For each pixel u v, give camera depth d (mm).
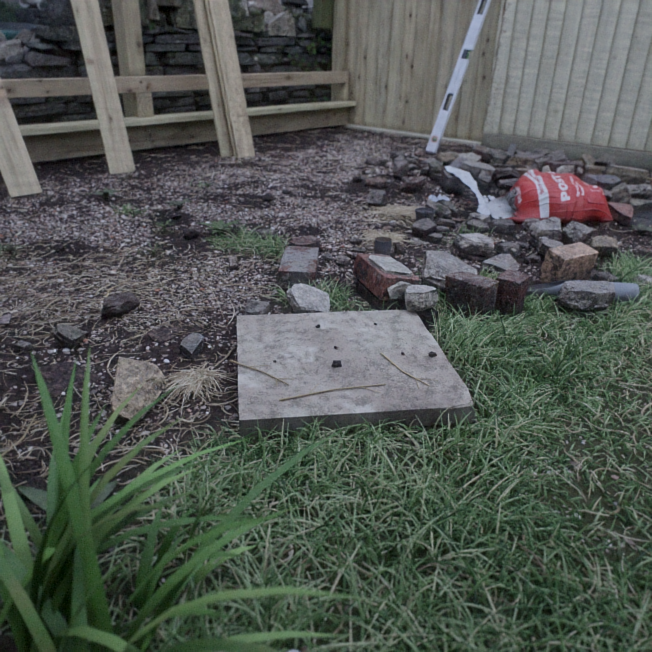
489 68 3859
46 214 2229
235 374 1195
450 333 1332
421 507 821
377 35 4311
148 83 3328
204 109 3994
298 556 792
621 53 3319
